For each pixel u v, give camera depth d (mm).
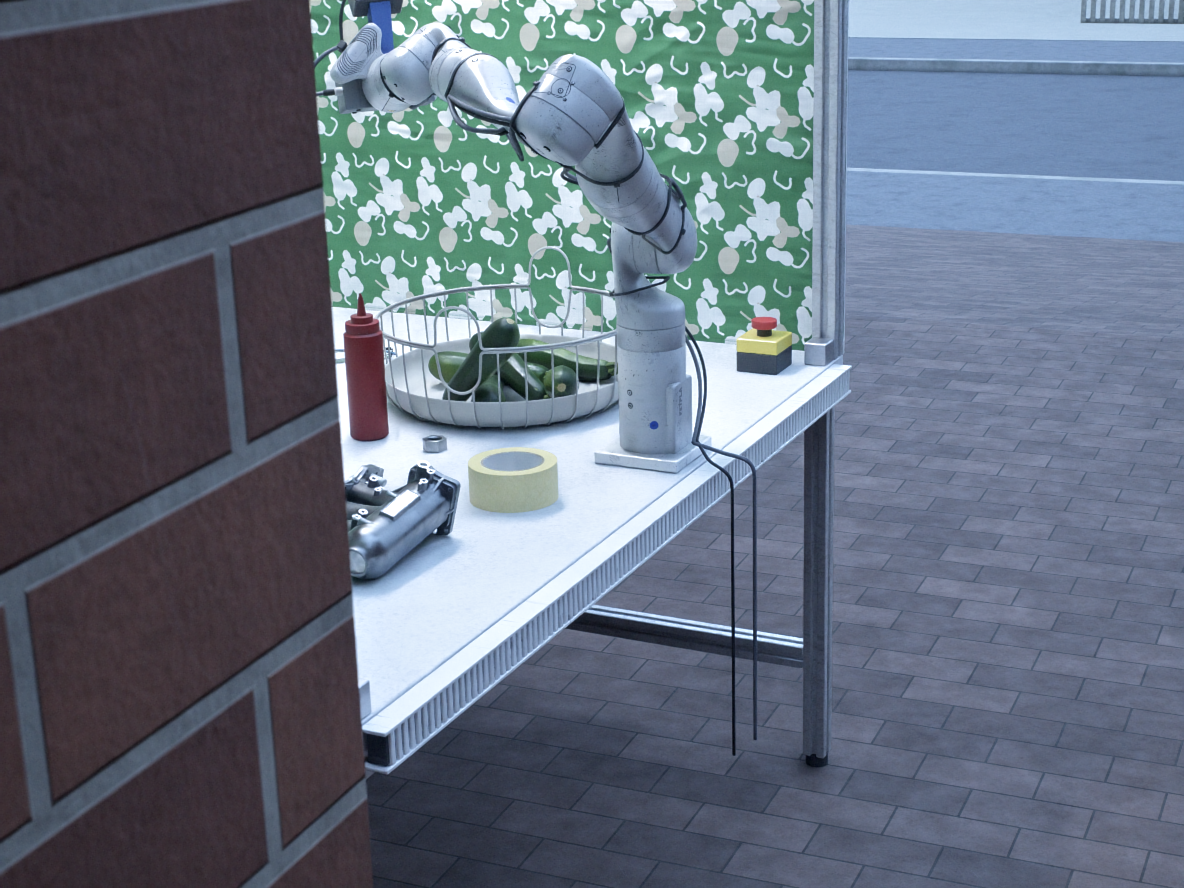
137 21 554
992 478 4679
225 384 613
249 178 614
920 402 5305
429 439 2675
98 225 547
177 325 586
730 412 2801
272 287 633
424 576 2218
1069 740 3346
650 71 3094
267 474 641
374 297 3457
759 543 4302
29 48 513
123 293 560
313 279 656
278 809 668
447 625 2079
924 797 3166
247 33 605
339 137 3392
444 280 3381
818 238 3007
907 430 5066
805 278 3079
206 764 624
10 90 508
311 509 669
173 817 610
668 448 2571
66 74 528
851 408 5270
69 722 556
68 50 527
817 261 3019
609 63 3122
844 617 3889
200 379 600
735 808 3148
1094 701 3490
